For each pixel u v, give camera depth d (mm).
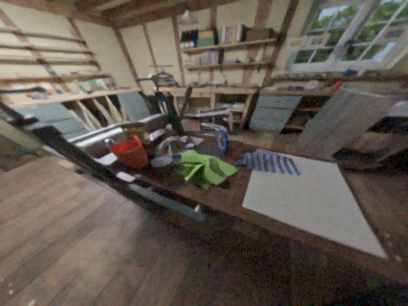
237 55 1979
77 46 2027
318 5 1444
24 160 1753
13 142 1699
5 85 1611
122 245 850
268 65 1913
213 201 318
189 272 726
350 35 1492
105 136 430
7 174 1511
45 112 1516
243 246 824
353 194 323
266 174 389
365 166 1274
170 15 1934
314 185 347
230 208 300
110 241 873
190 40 1968
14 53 1584
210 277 706
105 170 394
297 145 1869
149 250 822
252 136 2163
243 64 1930
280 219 272
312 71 1756
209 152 506
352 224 259
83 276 725
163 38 2220
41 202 1160
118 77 2713
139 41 2428
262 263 750
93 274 731
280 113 1907
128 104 2384
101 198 1177
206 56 2037
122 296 656
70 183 1353
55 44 1832
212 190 347
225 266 743
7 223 1003
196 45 2024
